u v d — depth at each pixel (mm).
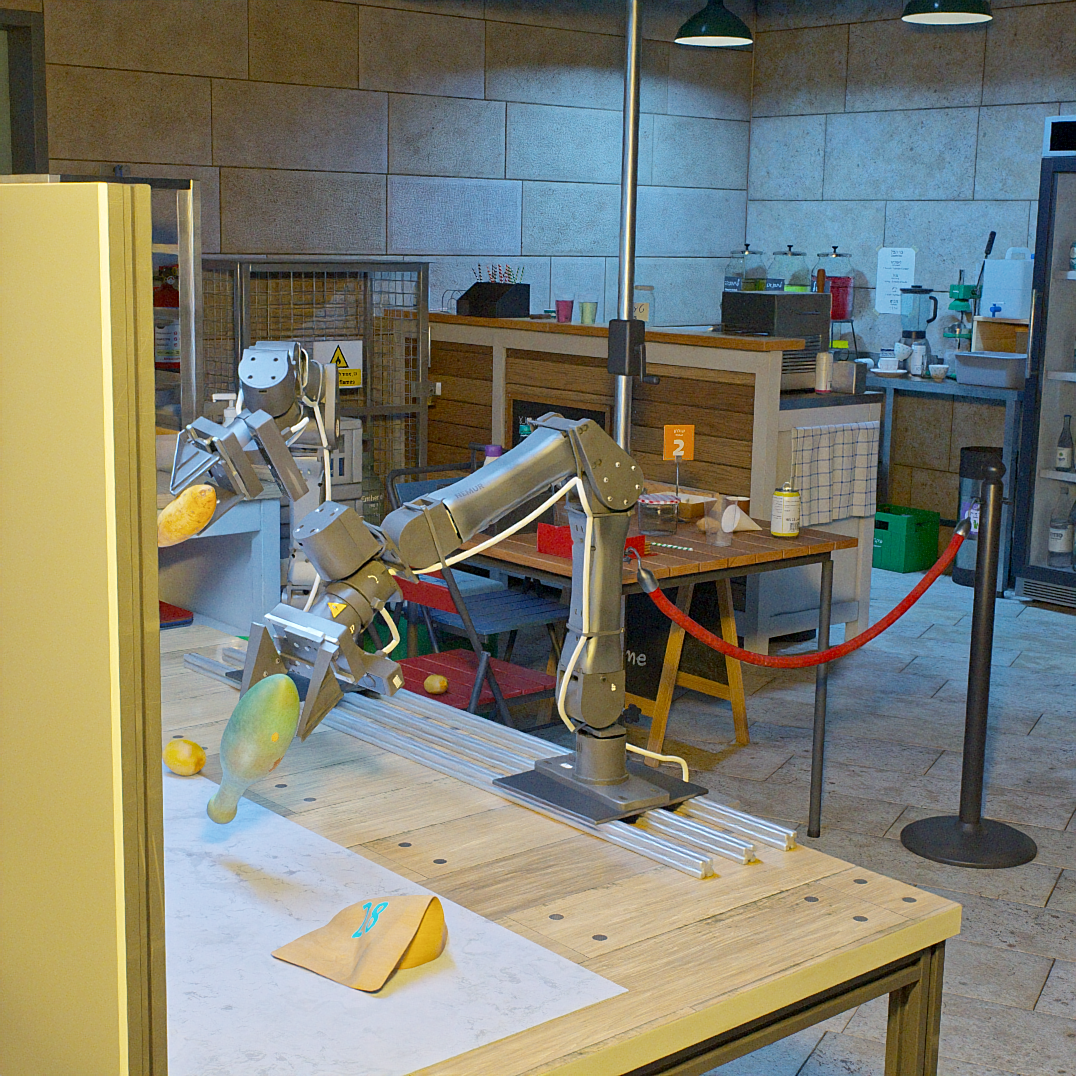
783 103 8188
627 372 3932
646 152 7945
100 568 1093
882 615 6565
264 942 1654
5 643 1221
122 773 1114
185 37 6364
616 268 7934
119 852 1120
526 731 4466
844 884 1838
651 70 7889
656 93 7930
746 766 4667
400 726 2364
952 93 7452
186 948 1637
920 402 7748
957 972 3388
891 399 7776
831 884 1838
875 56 7747
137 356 1078
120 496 1082
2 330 1170
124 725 1109
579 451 1936
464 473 6903
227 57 6488
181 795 2073
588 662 1997
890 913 1762
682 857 1860
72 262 1079
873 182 7826
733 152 8315
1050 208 6510
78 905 1171
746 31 7140
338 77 6816
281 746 1752
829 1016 1681
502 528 3916
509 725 3665
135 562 1104
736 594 5802
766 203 8333
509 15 7316
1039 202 6539
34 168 6073
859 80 7830
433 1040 1462
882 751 4830
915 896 1809
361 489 4573
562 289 7740
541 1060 1435
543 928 1706
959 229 7494
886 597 6895
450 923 1708
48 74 6048
